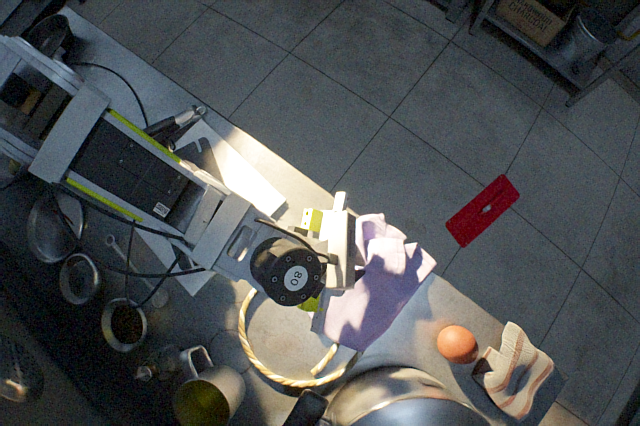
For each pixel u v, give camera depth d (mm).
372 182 1465
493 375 477
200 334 540
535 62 1589
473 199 1440
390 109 1527
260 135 1504
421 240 1420
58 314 542
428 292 553
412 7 1641
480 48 1597
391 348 537
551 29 1303
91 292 522
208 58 1583
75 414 409
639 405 1256
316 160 1482
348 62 1572
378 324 531
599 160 1491
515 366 486
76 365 476
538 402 514
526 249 1411
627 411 1254
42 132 273
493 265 1400
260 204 569
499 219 1436
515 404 476
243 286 555
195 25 1624
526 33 1426
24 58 178
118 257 563
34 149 204
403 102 1534
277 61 1574
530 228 1428
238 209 317
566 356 1320
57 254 560
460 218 1425
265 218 345
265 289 313
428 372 529
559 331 1342
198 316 546
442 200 1451
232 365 531
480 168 1477
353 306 538
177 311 547
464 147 1495
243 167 580
